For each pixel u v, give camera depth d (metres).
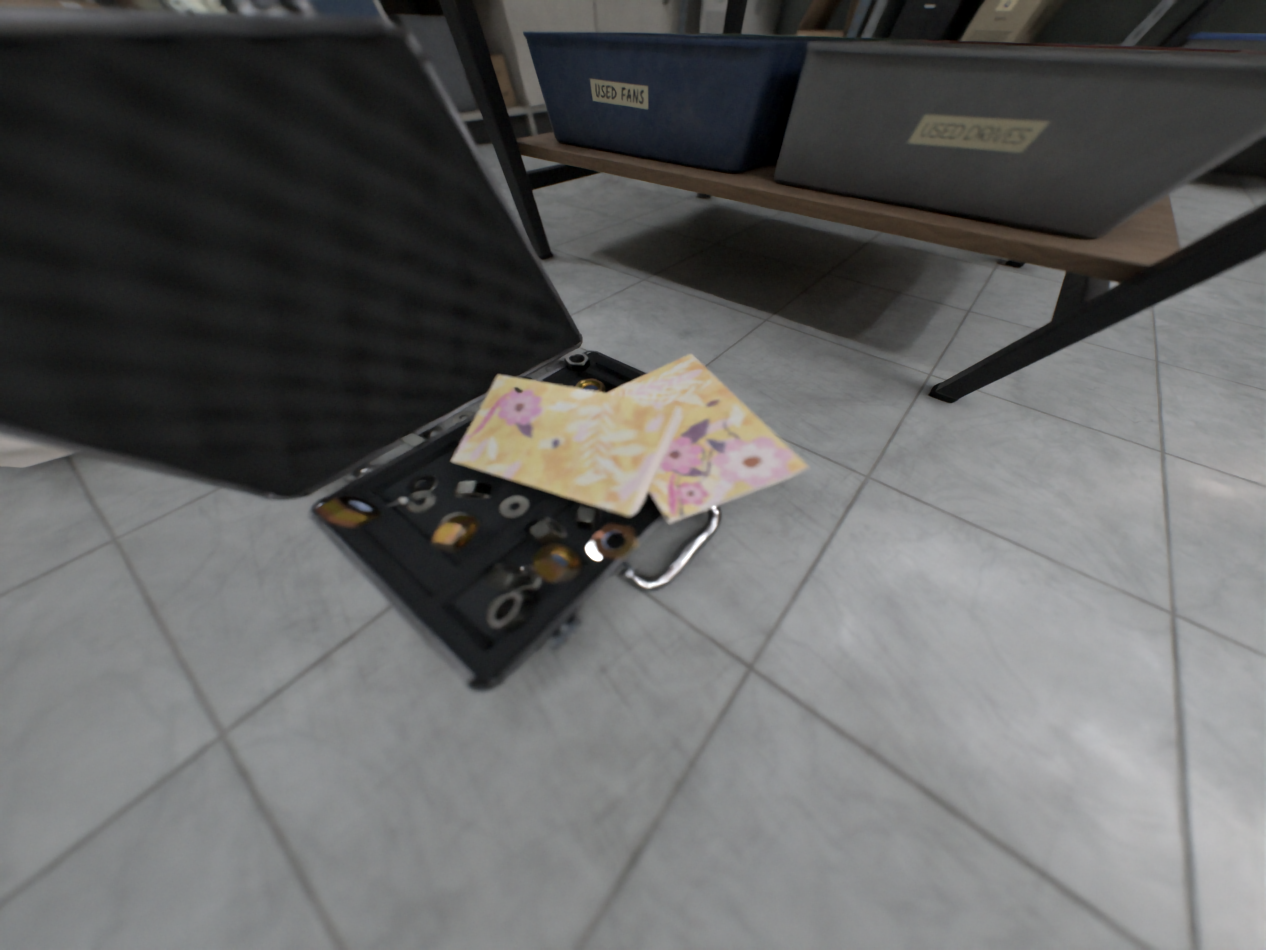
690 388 0.276
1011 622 0.255
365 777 0.198
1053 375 0.442
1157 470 0.348
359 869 0.176
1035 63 0.214
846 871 0.179
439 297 0.261
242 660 0.233
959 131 0.256
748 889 0.174
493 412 0.271
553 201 0.842
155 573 0.268
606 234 0.715
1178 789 0.200
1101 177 0.239
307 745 0.206
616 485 0.224
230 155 0.164
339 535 0.251
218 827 0.185
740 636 0.247
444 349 0.287
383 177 0.208
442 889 0.173
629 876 0.176
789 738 0.212
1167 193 0.232
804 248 0.686
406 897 0.171
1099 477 0.341
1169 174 0.223
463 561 0.252
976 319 0.526
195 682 0.225
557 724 0.214
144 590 0.260
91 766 0.199
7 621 0.245
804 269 0.626
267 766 0.200
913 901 0.173
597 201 0.848
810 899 0.173
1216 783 0.202
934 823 0.190
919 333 0.499
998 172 0.264
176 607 0.253
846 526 0.303
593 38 0.332
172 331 0.179
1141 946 0.165
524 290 0.310
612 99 0.373
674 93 0.337
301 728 0.211
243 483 0.233
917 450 0.359
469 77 0.394
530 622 0.216
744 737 0.212
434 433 0.363
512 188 0.513
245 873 0.175
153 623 0.246
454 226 0.242
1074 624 0.255
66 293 0.152
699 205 0.841
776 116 0.347
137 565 0.271
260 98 0.164
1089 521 0.310
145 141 0.147
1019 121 0.237
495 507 0.281
